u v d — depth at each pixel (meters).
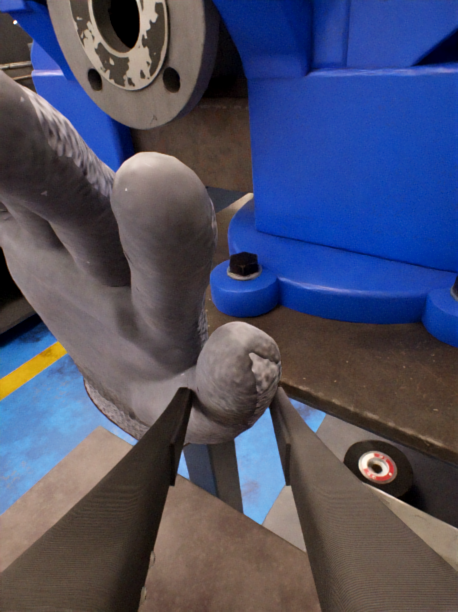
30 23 0.380
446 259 0.314
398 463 0.905
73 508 0.073
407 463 0.903
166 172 0.066
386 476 0.880
